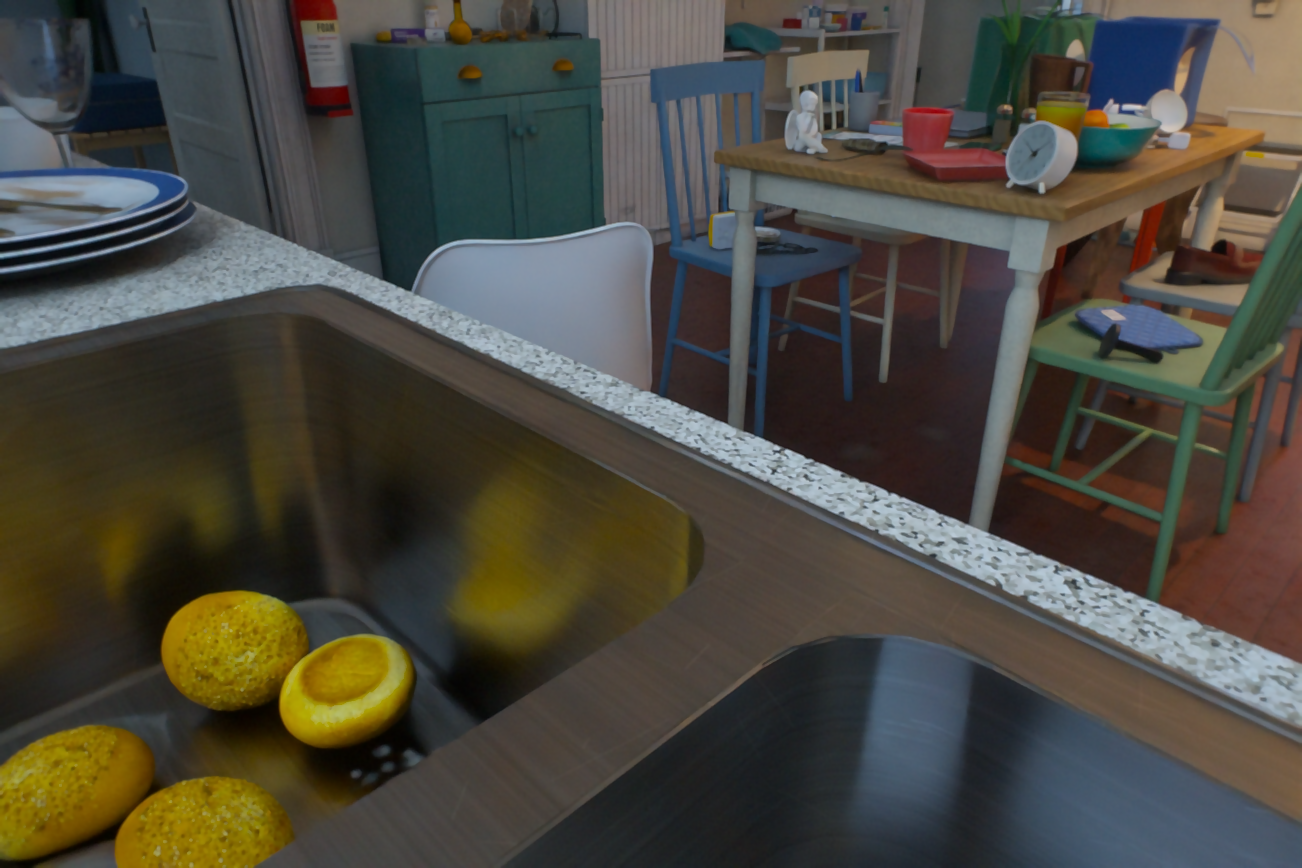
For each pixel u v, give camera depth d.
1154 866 0.233
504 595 0.447
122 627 0.522
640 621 0.369
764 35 4.281
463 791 0.213
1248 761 0.220
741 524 0.317
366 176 3.368
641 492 0.344
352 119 3.259
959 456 2.285
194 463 0.525
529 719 0.233
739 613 0.272
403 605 0.542
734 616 0.271
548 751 0.224
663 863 0.245
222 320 0.513
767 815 0.279
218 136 3.336
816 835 0.294
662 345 2.988
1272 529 1.978
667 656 0.255
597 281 1.195
